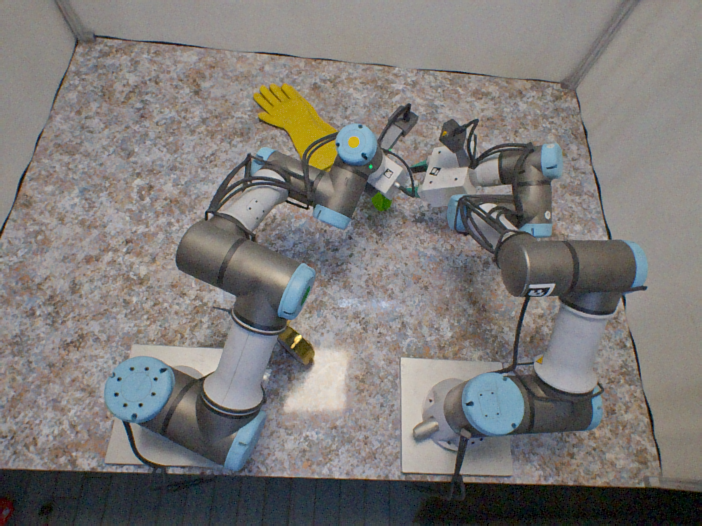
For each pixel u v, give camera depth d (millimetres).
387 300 928
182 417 607
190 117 1069
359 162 681
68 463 755
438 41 1128
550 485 1632
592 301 583
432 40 1124
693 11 845
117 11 1077
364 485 1574
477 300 947
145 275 900
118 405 596
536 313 948
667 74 898
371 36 1119
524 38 1109
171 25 1114
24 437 764
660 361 867
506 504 1593
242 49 1165
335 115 1114
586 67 1163
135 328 856
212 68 1138
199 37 1139
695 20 834
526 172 764
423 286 948
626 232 989
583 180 1105
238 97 1108
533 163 757
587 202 1079
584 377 642
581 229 1045
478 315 934
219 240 557
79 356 826
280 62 1168
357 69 1184
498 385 656
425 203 1034
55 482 1491
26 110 958
